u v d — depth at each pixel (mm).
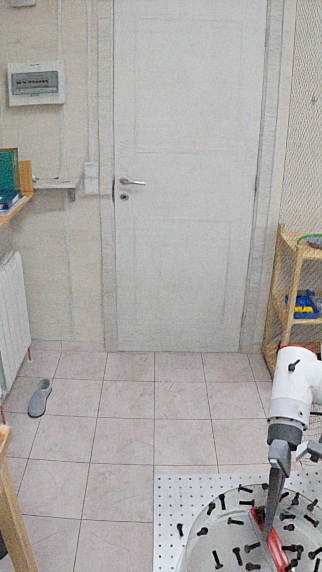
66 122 2154
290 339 2678
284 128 2151
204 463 1910
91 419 2164
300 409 709
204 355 2696
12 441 1994
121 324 2641
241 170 2250
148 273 2501
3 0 1888
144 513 1662
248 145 2194
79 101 2110
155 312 2605
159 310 2599
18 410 2197
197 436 2068
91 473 1846
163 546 818
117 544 1526
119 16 1934
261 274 2492
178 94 2094
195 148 2207
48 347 2704
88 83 2061
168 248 2437
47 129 2168
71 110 2129
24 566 1142
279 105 2092
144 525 1609
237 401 2302
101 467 1880
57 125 2160
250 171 2251
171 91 2088
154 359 2652
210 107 2118
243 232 2393
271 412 730
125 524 1611
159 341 2688
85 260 2471
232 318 2617
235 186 2286
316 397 737
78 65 2034
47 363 2586
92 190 2266
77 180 2202
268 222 2354
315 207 2324
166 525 865
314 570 605
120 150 2215
